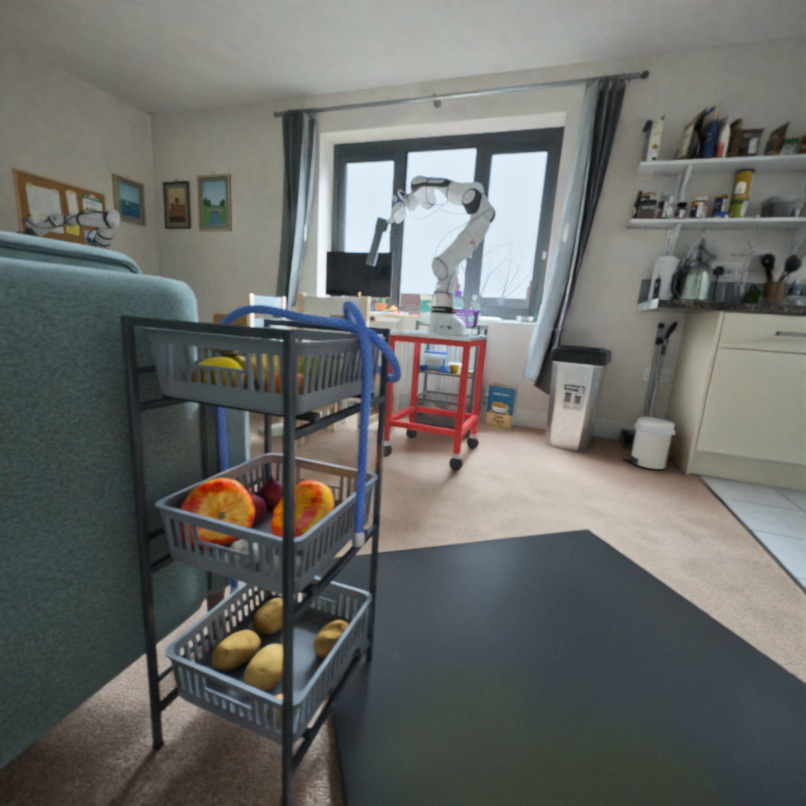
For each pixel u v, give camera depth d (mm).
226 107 3459
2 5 2414
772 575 1345
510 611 1064
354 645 807
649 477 2172
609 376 2839
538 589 1159
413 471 2039
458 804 633
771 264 2306
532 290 3112
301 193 3213
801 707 840
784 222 2267
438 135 3124
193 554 622
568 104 2647
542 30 2327
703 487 2080
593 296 2788
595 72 2570
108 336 569
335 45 2578
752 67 2324
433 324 2143
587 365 2405
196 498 648
